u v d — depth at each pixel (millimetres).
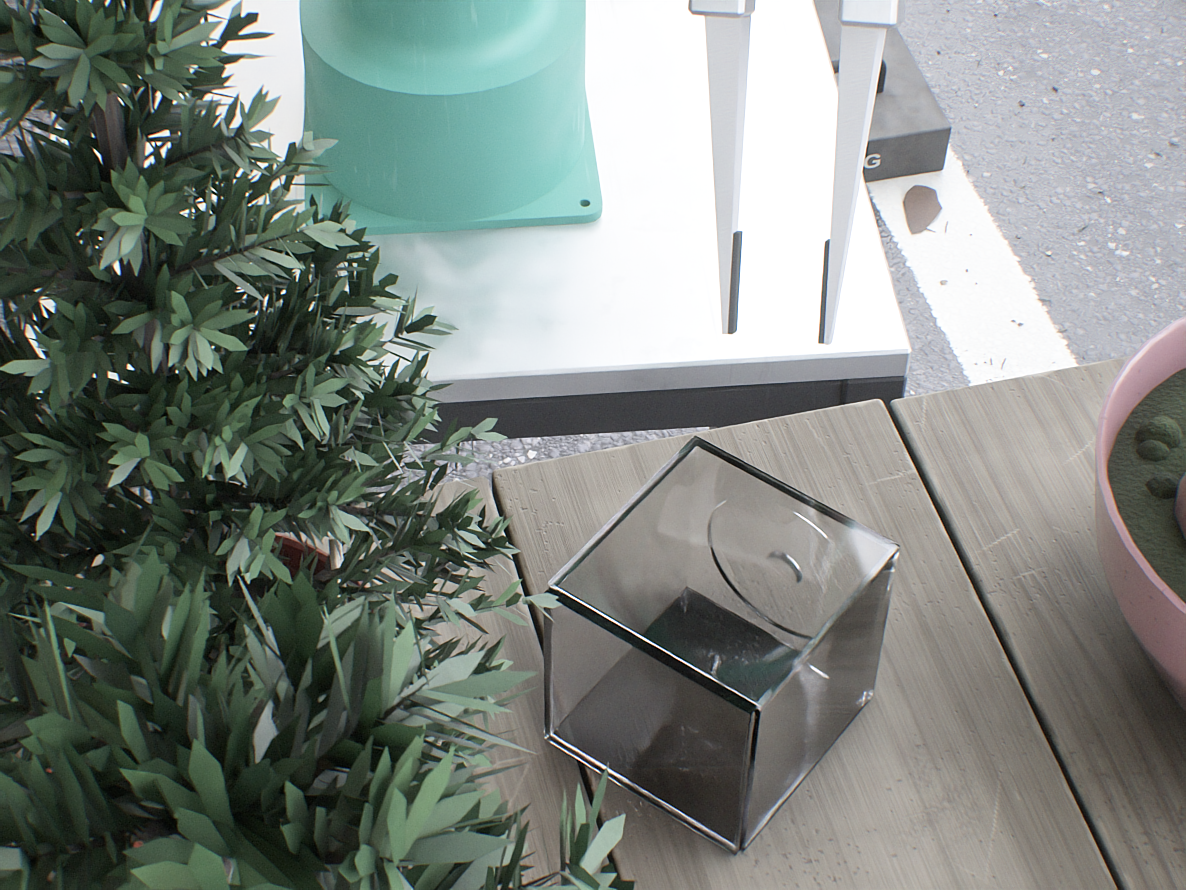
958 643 747
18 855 199
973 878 684
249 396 496
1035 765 713
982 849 691
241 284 499
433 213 965
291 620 235
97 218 474
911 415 820
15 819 205
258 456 493
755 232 974
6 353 514
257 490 522
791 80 1048
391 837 208
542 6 956
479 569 767
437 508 786
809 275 955
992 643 747
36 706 214
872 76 657
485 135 938
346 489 512
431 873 248
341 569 567
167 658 224
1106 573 697
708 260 961
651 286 949
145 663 222
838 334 931
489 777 708
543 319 935
